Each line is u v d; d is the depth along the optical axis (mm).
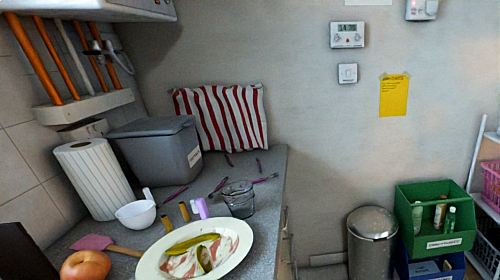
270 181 951
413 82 1277
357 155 1412
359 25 1092
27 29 670
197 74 1101
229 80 1133
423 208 1633
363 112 1305
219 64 1098
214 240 661
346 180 1475
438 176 1574
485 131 1481
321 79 1197
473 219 1380
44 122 672
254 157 1155
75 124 782
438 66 1261
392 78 1249
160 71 1073
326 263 1735
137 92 1077
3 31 608
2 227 467
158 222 744
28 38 613
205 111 1097
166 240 642
